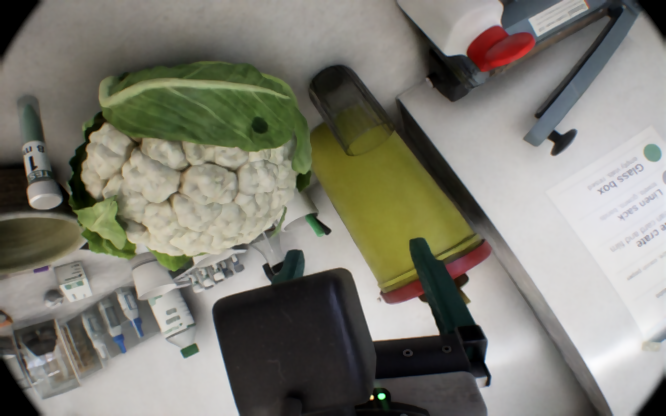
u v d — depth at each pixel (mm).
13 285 439
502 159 463
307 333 50
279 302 52
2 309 485
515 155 459
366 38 349
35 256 301
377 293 649
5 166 249
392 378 113
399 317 632
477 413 95
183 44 246
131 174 187
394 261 419
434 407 99
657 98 409
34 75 196
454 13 255
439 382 108
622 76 427
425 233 411
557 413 531
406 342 129
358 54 369
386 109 542
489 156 469
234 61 290
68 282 465
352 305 55
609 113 429
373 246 438
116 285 686
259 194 231
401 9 329
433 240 408
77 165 236
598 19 410
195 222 207
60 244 311
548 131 387
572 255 423
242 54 287
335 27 311
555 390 539
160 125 180
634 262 398
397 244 417
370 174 441
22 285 456
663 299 379
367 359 52
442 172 572
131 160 191
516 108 466
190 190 199
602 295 405
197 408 724
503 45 233
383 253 428
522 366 561
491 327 585
